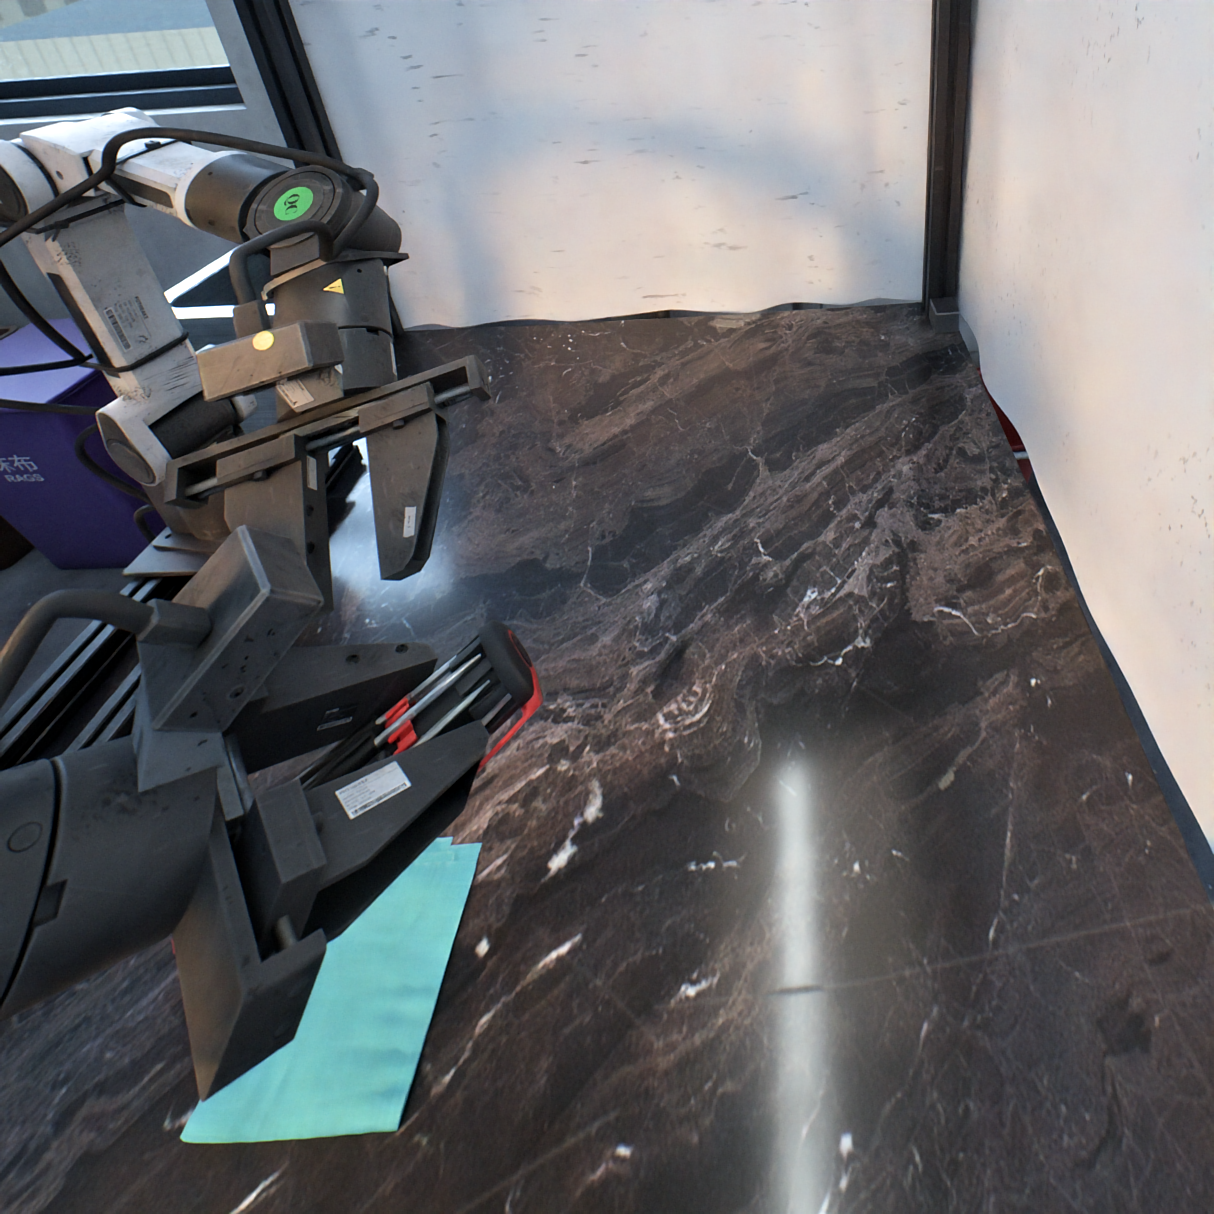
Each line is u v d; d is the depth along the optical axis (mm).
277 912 167
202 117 1454
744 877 372
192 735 179
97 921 155
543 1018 322
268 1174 277
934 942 342
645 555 582
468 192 867
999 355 726
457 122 827
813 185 883
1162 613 414
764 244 915
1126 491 449
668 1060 307
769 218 903
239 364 255
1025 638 496
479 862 382
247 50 1397
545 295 931
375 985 331
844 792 410
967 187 846
